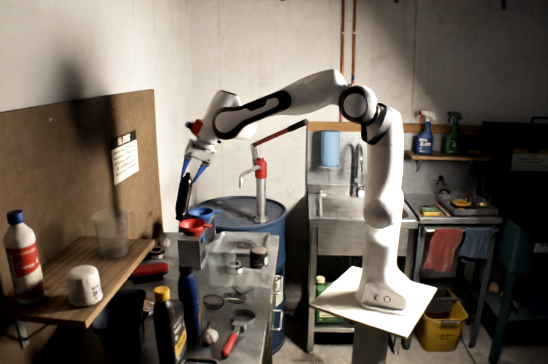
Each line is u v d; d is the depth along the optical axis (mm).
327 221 2229
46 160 1044
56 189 1095
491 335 2584
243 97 2605
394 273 1318
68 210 1160
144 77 1790
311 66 2531
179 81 2325
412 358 2411
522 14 2353
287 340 2626
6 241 791
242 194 2769
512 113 2516
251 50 2527
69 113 1152
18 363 902
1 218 863
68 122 1149
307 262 2866
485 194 2616
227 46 2530
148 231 1832
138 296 1211
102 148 1375
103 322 1090
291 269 2887
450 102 2528
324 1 2424
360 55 2494
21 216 807
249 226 2185
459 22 2398
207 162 1446
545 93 2466
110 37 1432
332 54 2504
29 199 970
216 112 1276
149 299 1423
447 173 2624
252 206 2548
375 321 1246
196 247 1626
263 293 1479
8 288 882
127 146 1587
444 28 2415
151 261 1720
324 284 2440
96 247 1148
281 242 2384
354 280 1506
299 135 2645
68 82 1170
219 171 2738
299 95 1237
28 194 966
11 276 817
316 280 2435
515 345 2460
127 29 1576
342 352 2496
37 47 1003
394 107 2561
